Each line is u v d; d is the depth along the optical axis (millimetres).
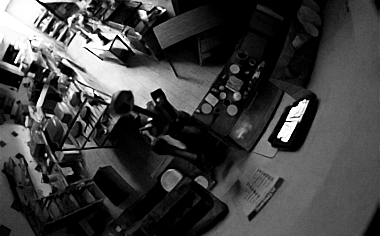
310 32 613
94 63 3654
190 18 1705
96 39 2628
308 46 678
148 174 2479
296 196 311
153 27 1896
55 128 1415
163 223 869
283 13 1099
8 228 903
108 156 2871
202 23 1624
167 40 1757
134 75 3034
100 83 3381
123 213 1597
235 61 1484
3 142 2074
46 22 3365
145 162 2549
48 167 2374
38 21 3065
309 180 294
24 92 3933
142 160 2578
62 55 3013
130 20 2241
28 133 3029
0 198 1174
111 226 1614
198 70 2534
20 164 2009
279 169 538
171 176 1443
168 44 1738
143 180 2488
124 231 1531
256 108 1116
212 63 2460
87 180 2642
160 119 1292
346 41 258
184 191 835
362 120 136
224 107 1444
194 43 2396
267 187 532
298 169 394
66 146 2856
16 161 2070
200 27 1623
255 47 1402
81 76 2491
